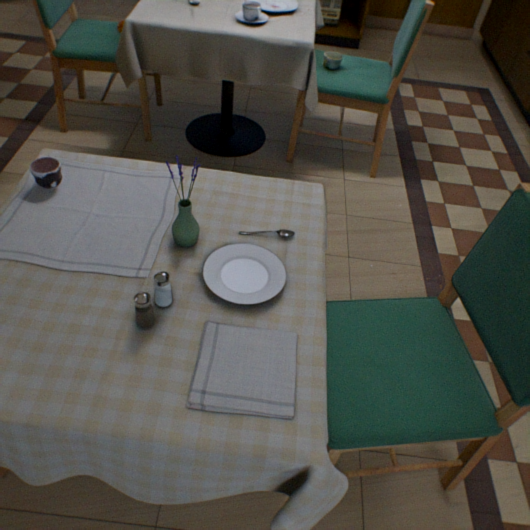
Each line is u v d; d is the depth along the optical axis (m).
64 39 2.518
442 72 3.827
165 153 2.735
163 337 0.996
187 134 2.872
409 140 3.073
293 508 0.908
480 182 2.822
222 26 2.139
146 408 0.887
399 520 1.507
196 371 0.945
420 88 3.596
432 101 3.470
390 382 1.283
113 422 0.863
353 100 2.468
